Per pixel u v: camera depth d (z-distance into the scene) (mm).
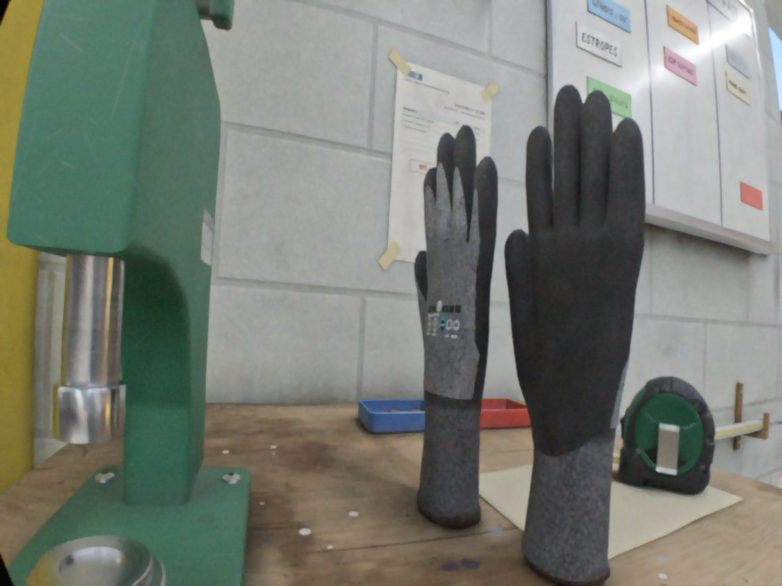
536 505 246
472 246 294
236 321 622
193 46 187
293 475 366
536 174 278
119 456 356
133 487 230
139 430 233
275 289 644
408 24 737
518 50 822
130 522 210
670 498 342
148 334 224
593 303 220
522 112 821
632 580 227
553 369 240
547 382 244
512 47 817
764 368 1142
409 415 527
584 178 236
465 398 293
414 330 725
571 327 230
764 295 1149
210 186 278
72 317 129
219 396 610
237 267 624
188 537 207
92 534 191
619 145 211
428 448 313
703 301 1020
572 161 251
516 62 820
